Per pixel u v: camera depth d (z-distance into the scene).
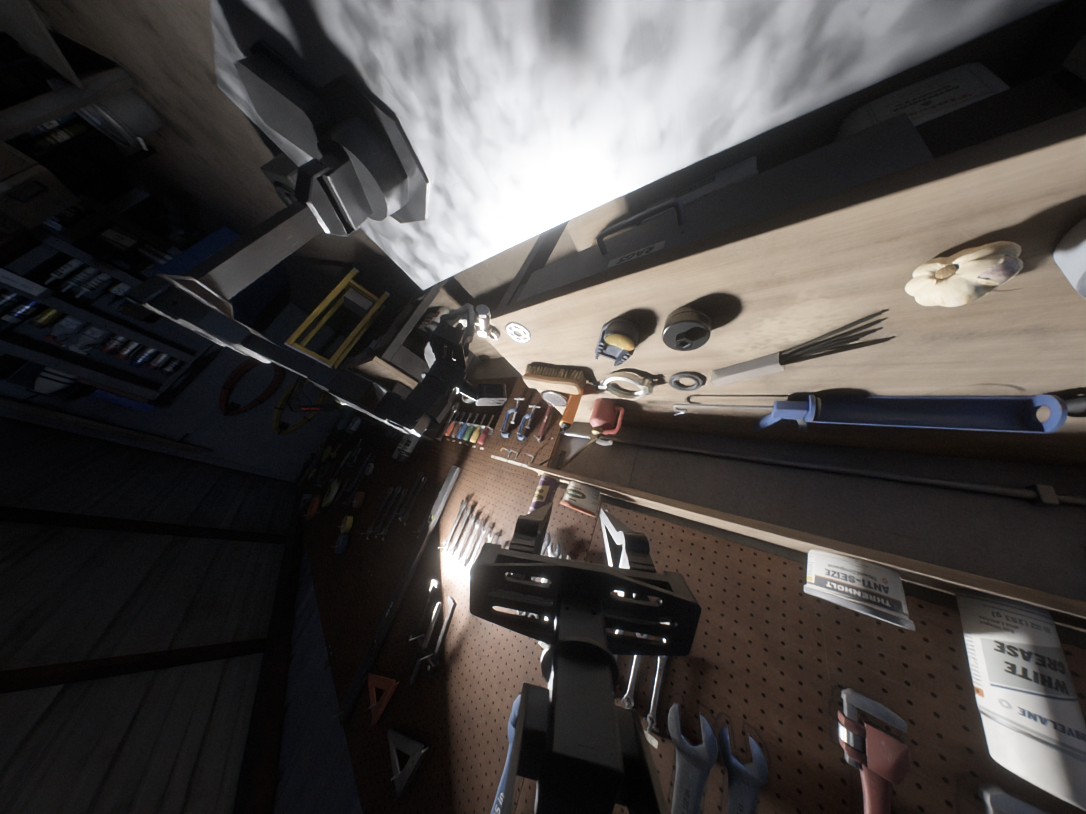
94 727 1.062
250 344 0.290
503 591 0.170
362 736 0.831
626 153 0.319
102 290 2.245
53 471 1.864
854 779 0.337
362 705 0.898
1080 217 0.174
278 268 2.467
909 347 0.306
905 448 0.472
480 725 0.650
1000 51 0.392
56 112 1.045
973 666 0.293
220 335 0.272
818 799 0.344
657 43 0.234
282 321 3.265
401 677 0.866
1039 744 0.239
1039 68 0.367
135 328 2.401
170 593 1.652
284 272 2.577
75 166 1.893
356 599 1.251
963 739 0.307
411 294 2.150
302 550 2.328
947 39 0.181
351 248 1.858
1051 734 0.236
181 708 1.255
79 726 1.043
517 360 0.736
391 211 0.458
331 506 2.122
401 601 1.060
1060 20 0.340
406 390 1.550
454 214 0.489
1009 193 0.178
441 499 1.177
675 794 0.405
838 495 0.509
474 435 1.315
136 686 1.231
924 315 0.269
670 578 0.155
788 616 0.453
